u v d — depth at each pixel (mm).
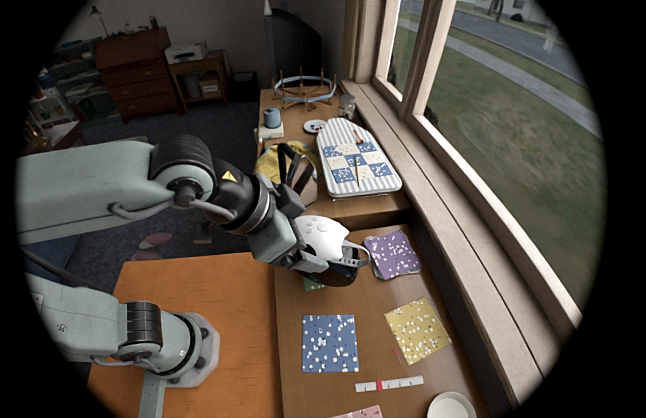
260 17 2548
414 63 846
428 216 646
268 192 258
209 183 189
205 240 281
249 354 504
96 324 269
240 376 470
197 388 447
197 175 178
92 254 1464
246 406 429
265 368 484
